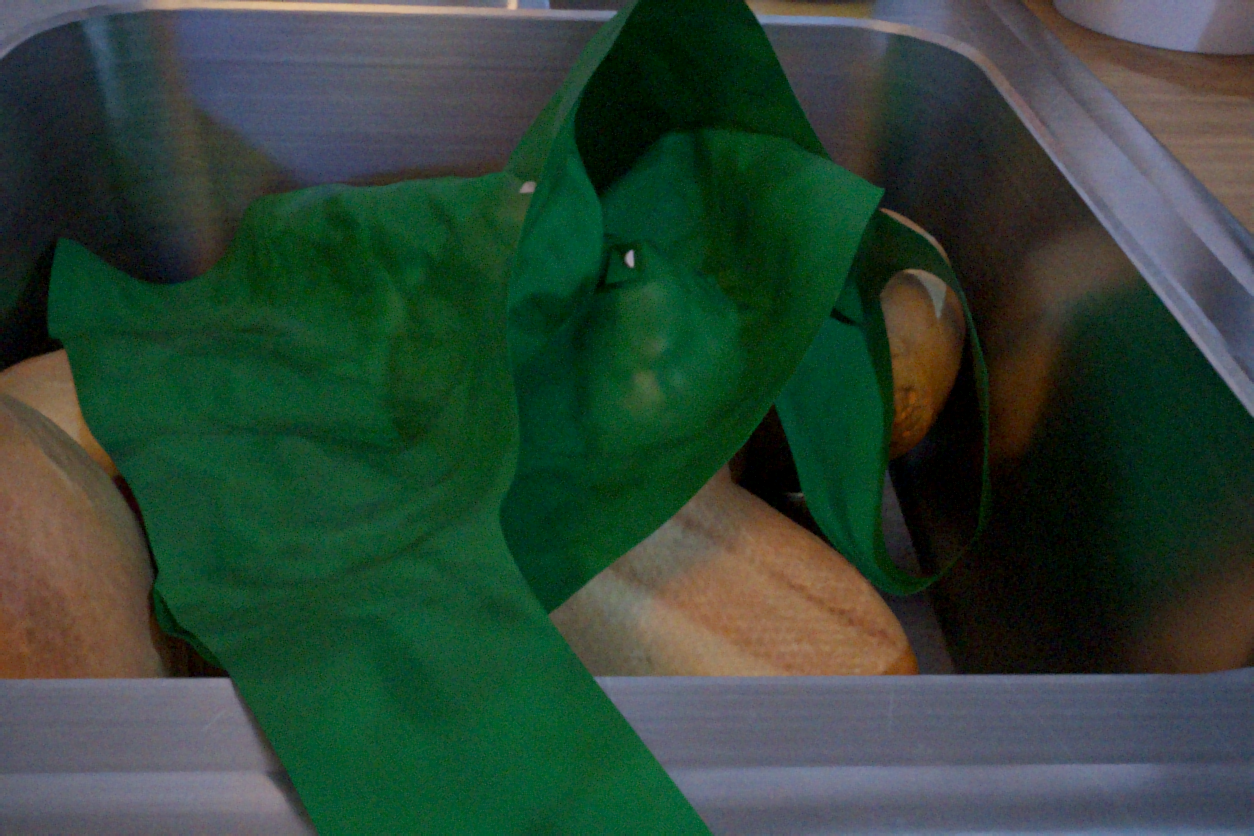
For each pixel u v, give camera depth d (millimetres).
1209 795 187
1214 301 320
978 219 467
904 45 508
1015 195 432
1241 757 195
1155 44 500
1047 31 500
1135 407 337
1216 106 447
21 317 448
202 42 503
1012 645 409
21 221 451
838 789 185
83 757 187
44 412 374
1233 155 409
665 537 356
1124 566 337
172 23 498
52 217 476
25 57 460
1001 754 194
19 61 456
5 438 258
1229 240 346
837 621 366
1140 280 339
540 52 511
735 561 362
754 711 199
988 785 187
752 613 355
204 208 537
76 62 485
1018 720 200
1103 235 363
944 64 498
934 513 494
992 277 449
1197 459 304
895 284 429
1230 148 414
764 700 201
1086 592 358
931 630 460
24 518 255
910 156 523
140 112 509
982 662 434
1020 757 193
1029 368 410
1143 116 436
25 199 455
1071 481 373
